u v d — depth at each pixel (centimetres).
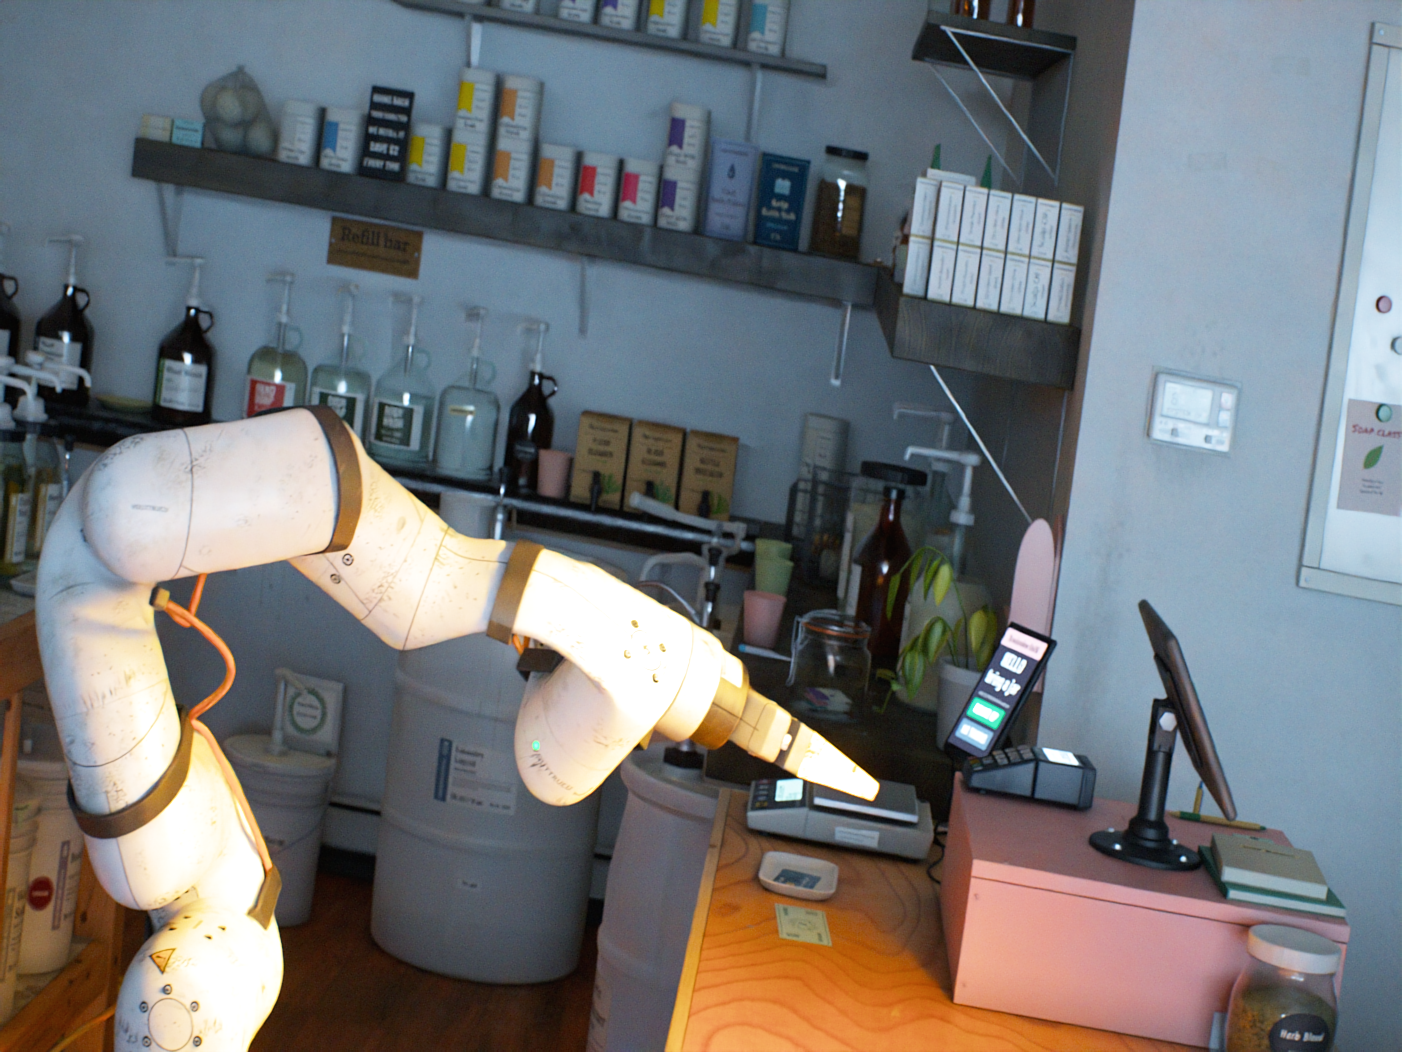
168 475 168.9
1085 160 449.2
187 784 177.2
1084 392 402.3
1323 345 398.5
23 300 707.7
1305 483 400.5
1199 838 329.3
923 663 425.7
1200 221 398.1
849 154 663.6
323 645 710.4
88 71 701.1
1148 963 297.4
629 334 697.9
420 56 695.1
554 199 667.9
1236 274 398.5
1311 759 404.1
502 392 701.4
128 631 175.9
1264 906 298.3
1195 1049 297.0
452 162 669.2
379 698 710.7
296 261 701.9
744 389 697.2
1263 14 394.8
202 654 712.8
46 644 175.6
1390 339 396.6
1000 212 418.8
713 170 668.4
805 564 599.9
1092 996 298.2
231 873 186.8
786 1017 283.5
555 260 697.4
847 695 463.9
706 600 527.0
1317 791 404.4
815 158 690.7
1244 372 399.7
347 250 699.1
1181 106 396.8
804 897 333.8
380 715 711.1
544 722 184.9
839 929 322.7
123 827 173.8
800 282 663.9
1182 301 399.3
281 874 654.4
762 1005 286.4
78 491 179.6
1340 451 398.5
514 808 637.3
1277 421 400.0
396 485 182.2
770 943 311.3
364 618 181.8
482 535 649.1
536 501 667.3
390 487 181.2
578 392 700.1
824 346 694.8
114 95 701.2
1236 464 400.9
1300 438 400.0
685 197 665.0
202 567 170.5
